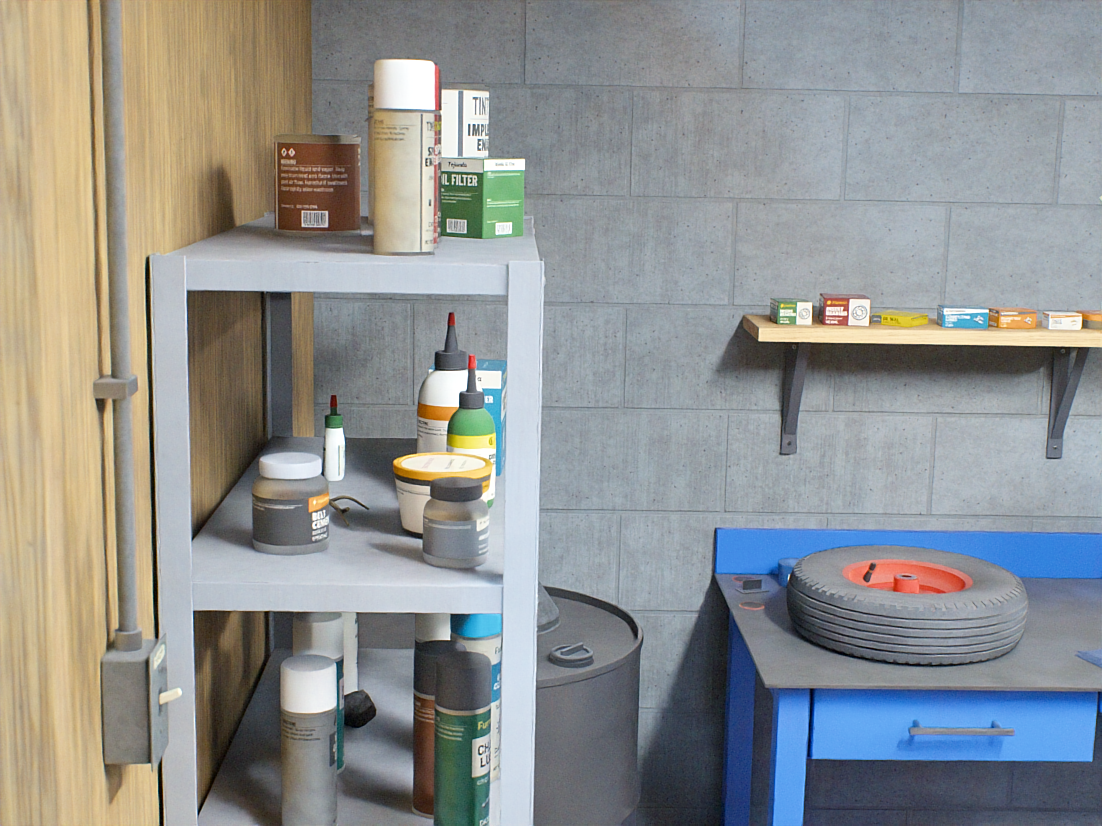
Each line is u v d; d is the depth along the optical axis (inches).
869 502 123.63
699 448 122.56
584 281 120.05
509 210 79.22
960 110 118.34
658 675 125.81
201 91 75.32
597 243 119.55
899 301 120.83
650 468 122.77
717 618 125.06
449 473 72.68
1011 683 100.33
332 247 71.13
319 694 71.97
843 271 120.33
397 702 90.54
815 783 127.74
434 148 70.91
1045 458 123.29
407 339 120.55
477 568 69.27
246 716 87.97
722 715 126.53
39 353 47.58
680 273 120.09
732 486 123.16
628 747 109.00
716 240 119.70
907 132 118.55
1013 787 128.16
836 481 123.27
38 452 48.12
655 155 118.46
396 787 79.01
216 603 66.65
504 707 67.63
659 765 127.17
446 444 79.52
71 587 54.01
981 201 119.60
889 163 118.94
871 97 118.03
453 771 70.98
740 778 124.46
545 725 102.58
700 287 120.32
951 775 127.86
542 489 122.88
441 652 74.50
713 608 124.91
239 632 88.59
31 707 49.57
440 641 76.07
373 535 74.41
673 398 121.81
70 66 52.89
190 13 72.46
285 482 70.32
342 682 80.12
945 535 123.38
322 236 77.08
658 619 124.97
